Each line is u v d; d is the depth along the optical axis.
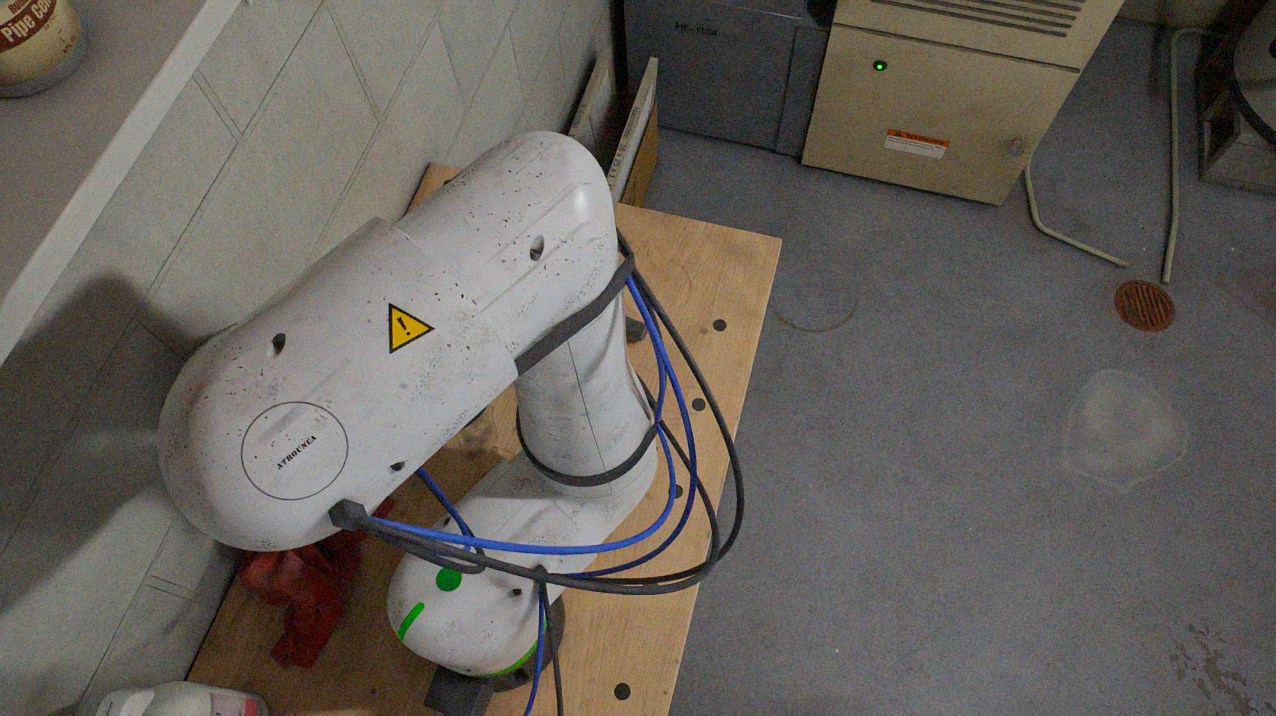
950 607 1.838
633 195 2.139
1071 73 1.819
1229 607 1.833
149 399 0.818
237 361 0.425
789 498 1.945
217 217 0.853
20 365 0.665
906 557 1.885
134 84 0.502
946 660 1.791
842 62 1.961
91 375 0.739
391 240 0.455
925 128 2.073
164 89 0.513
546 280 0.486
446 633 0.763
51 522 0.733
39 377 0.685
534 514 0.801
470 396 0.471
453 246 0.464
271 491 0.414
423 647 0.767
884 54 1.908
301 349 0.426
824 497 1.946
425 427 0.457
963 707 1.752
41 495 0.715
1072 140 2.381
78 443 0.742
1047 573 1.867
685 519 0.653
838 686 1.771
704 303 1.187
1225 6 2.466
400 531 0.444
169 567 0.908
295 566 0.970
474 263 0.464
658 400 0.739
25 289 0.450
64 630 0.777
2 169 0.476
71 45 0.497
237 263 0.902
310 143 0.982
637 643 0.993
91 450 0.759
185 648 0.971
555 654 0.778
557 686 0.775
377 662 0.986
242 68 0.838
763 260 1.216
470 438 1.103
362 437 0.433
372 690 0.973
